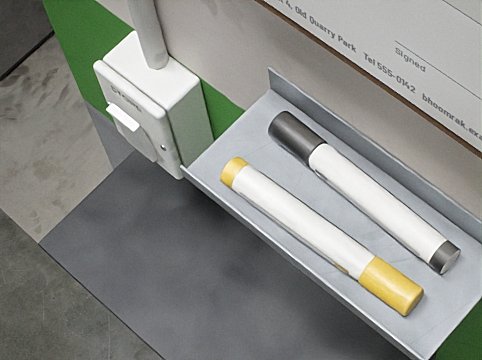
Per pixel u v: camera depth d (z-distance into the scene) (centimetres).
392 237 54.1
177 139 68.9
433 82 39.7
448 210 53.6
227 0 54.6
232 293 78.1
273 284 78.2
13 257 199.8
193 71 66.4
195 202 81.7
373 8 38.9
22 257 199.6
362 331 76.1
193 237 80.4
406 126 50.5
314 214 53.4
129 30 69.4
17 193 206.1
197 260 79.5
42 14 215.2
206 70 64.6
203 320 77.3
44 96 216.1
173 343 76.6
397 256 53.6
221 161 56.8
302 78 55.1
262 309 77.4
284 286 78.1
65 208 203.8
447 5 35.2
